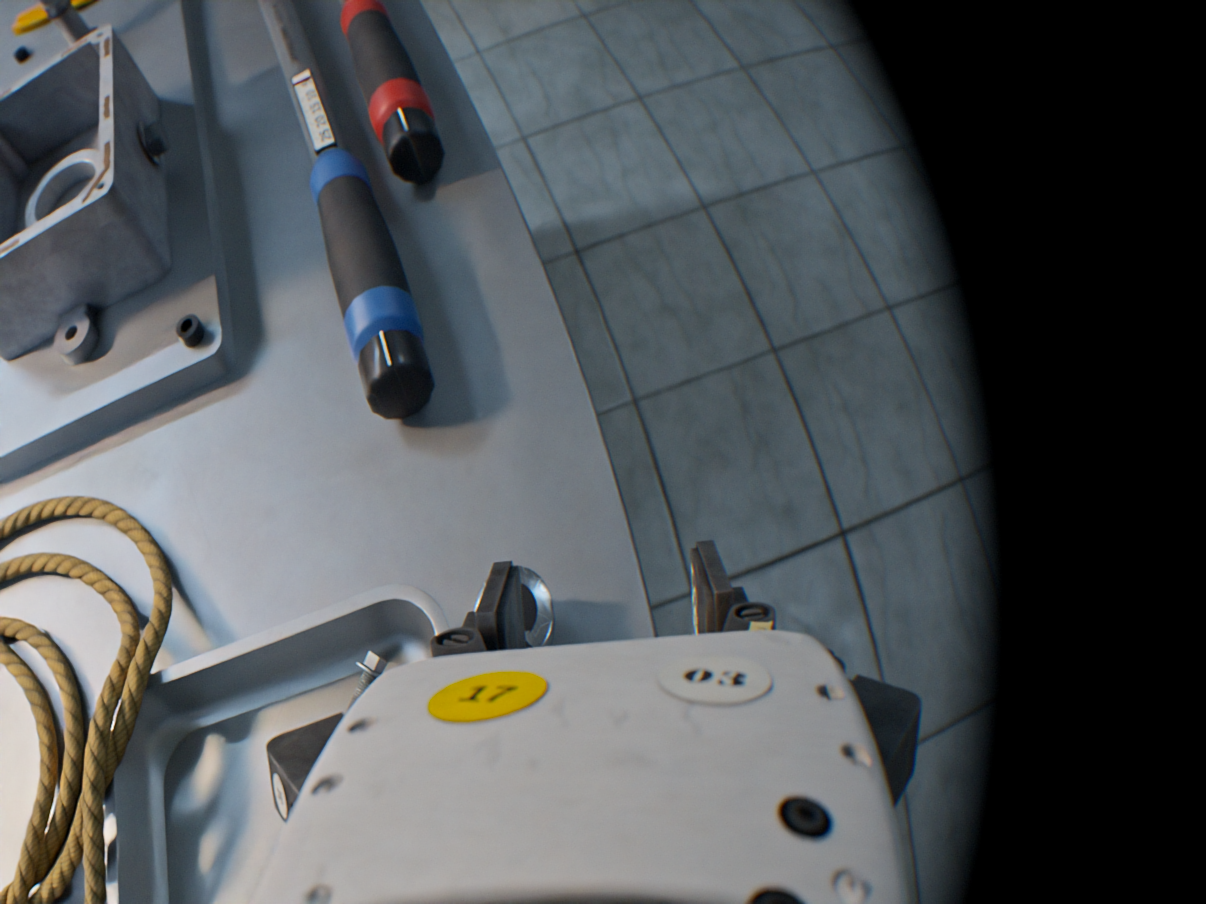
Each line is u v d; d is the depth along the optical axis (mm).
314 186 392
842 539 827
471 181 367
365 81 394
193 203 457
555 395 307
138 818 347
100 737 333
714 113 1134
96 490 443
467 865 85
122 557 416
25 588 448
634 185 1219
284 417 388
